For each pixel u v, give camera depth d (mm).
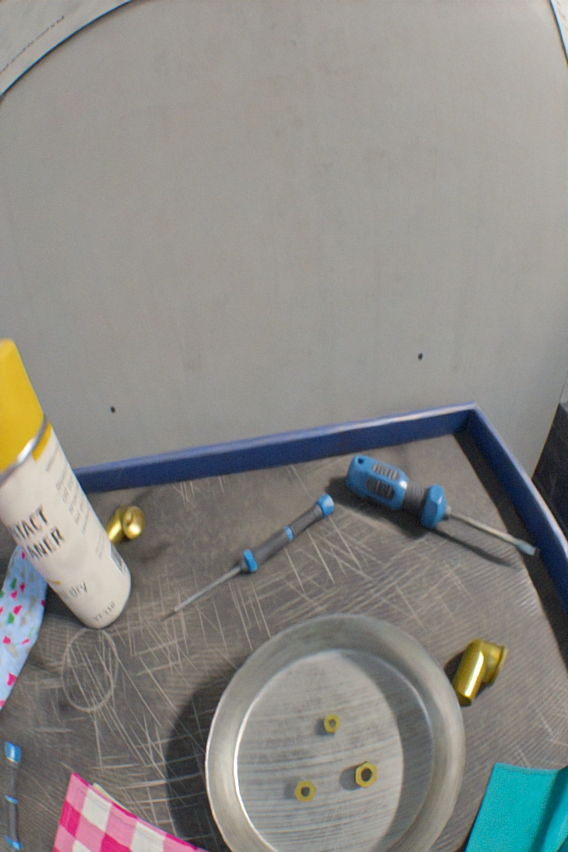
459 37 129
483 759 103
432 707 128
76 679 172
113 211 229
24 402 133
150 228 245
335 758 126
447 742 106
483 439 284
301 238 265
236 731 141
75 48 119
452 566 212
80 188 208
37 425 144
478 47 129
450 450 304
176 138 203
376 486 256
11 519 131
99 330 289
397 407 373
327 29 151
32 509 139
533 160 192
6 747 98
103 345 299
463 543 224
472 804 84
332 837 91
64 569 165
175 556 258
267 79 181
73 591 175
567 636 130
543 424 416
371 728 135
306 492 294
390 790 105
